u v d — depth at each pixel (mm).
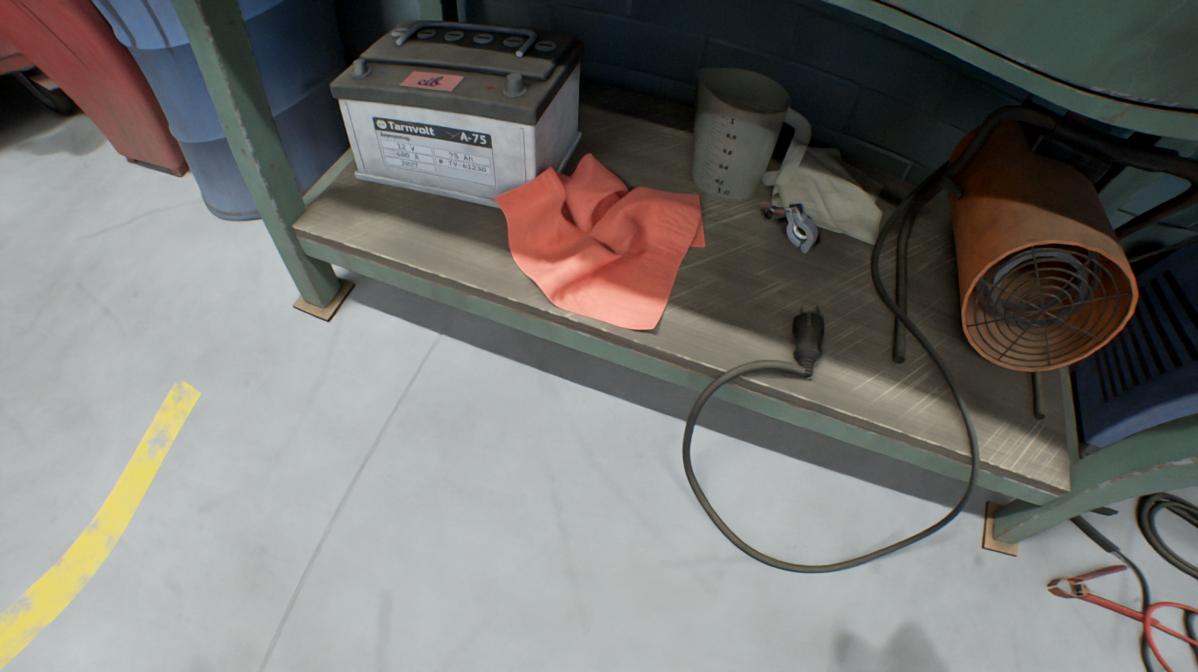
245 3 626
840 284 673
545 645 601
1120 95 217
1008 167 483
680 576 654
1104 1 194
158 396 738
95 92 855
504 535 674
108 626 534
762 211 709
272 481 686
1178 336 577
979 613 606
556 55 621
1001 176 486
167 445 694
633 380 804
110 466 659
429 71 615
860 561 644
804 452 751
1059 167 450
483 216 705
